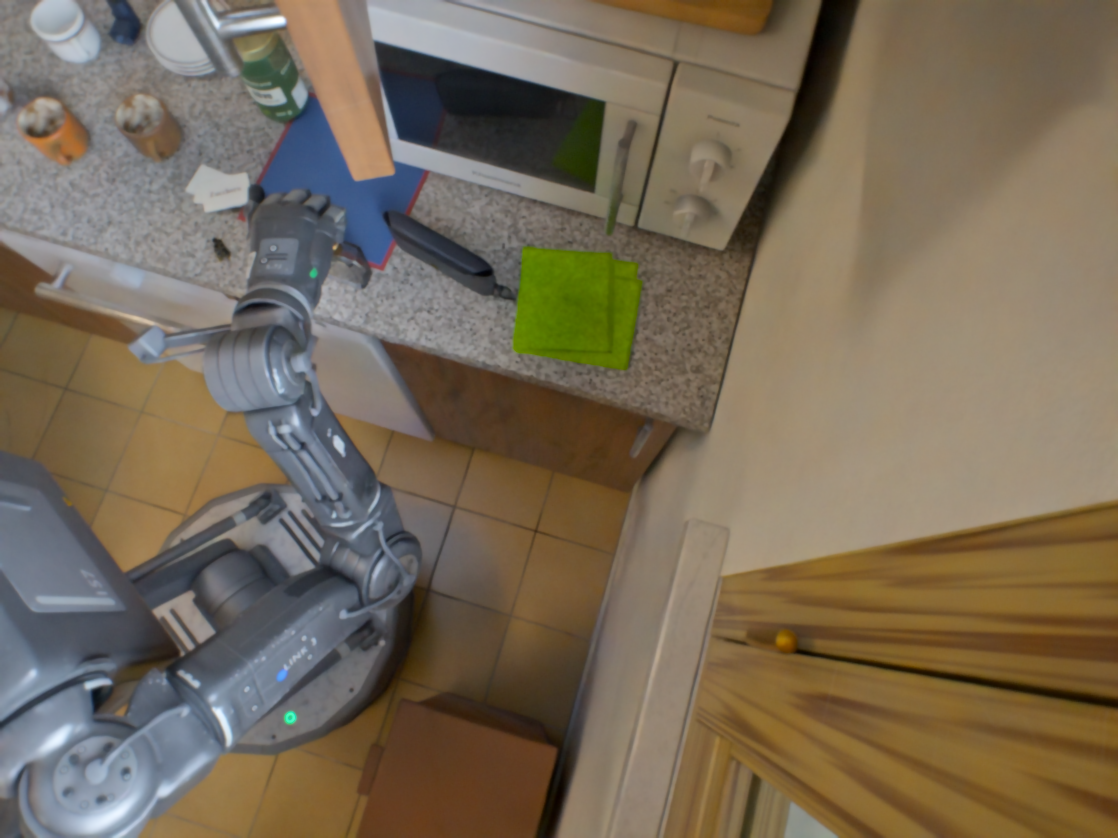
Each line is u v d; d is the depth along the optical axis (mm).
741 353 817
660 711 577
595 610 1692
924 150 407
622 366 883
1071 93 267
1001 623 221
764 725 378
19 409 1786
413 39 709
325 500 703
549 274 906
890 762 246
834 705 302
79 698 593
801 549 419
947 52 417
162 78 974
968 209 327
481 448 1637
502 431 1406
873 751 259
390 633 1435
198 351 626
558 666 1661
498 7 685
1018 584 219
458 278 886
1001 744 193
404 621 1542
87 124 955
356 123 279
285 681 717
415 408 1427
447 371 1117
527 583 1704
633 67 673
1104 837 153
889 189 450
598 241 926
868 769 259
